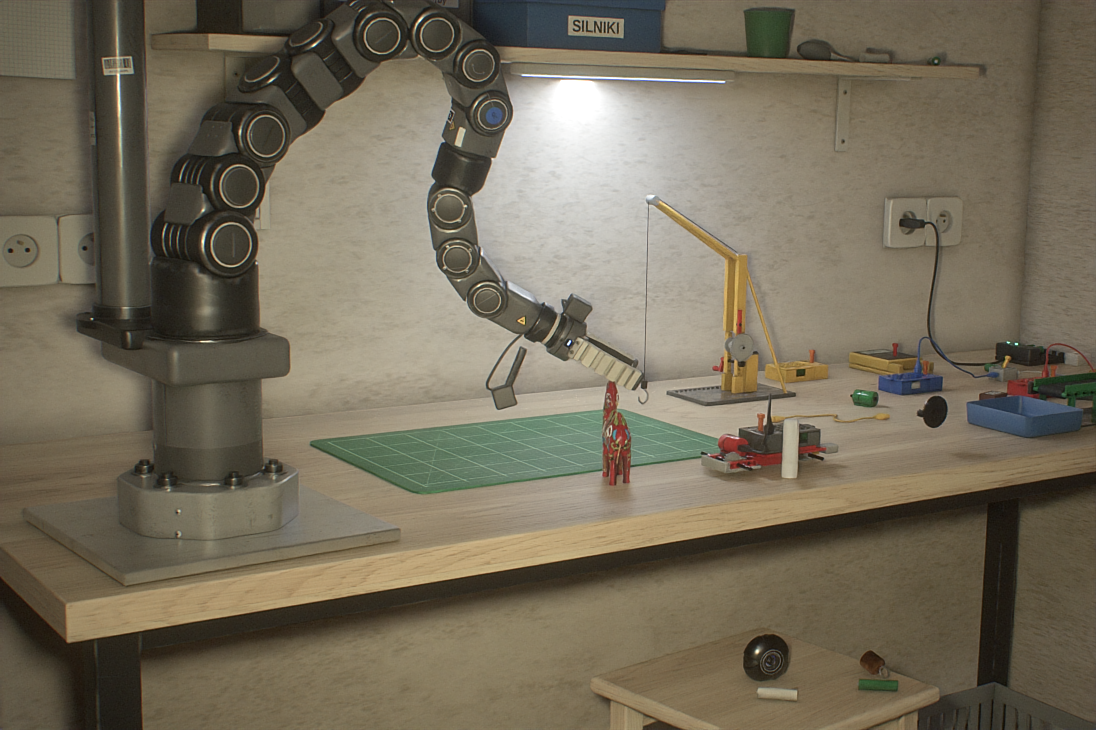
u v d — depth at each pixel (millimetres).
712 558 2671
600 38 2197
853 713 2035
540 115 2355
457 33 1661
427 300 2295
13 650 2035
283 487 1596
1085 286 2886
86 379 2036
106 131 1586
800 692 2100
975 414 2258
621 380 1824
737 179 2581
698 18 2490
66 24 1957
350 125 2188
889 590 2922
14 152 1945
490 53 1688
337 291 2214
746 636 2306
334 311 2216
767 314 2659
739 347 2391
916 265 2837
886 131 2748
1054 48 2899
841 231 2724
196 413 1558
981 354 2880
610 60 2177
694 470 1949
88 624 1410
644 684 2110
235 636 2205
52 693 2072
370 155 2211
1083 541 2935
